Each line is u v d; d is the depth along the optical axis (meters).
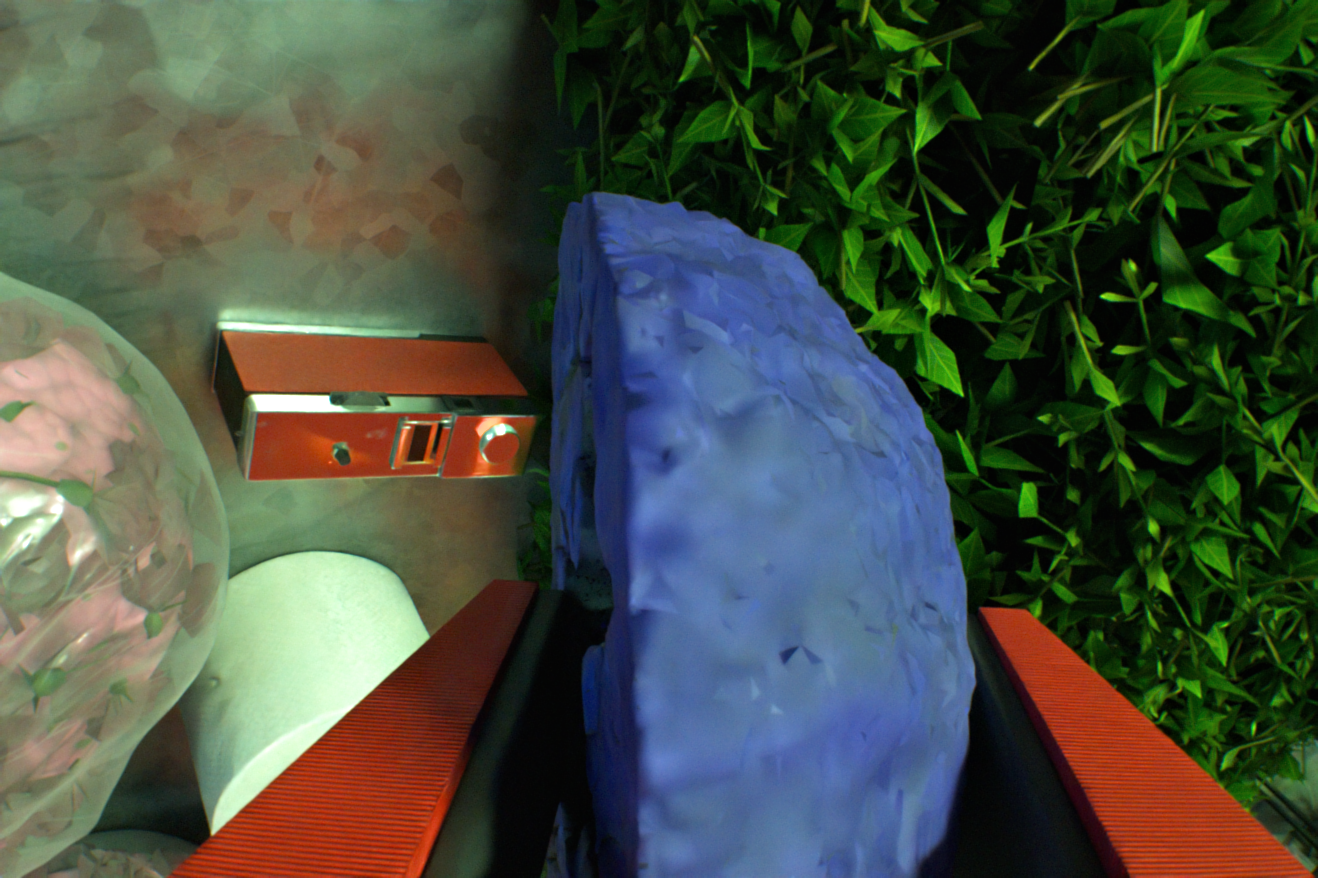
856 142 0.305
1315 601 0.393
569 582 0.073
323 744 0.051
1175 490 0.394
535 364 0.466
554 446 0.077
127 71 0.323
